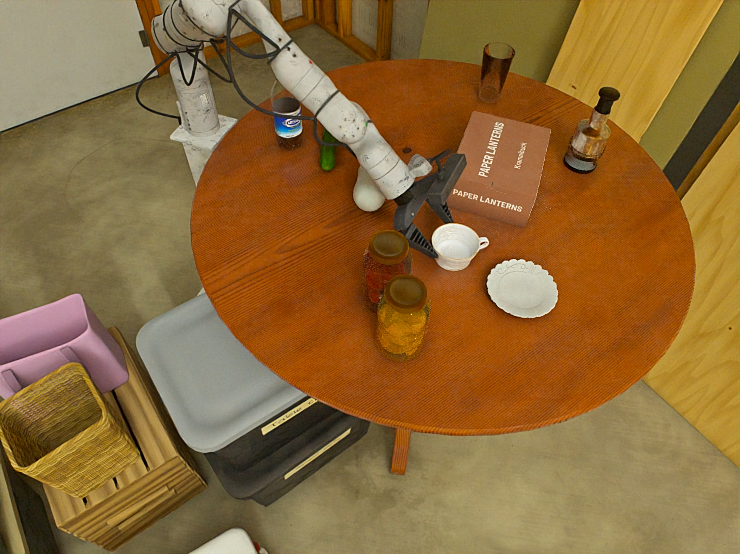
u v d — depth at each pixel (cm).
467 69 162.7
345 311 107.3
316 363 100.0
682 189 167.4
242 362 118.5
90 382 121.3
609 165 136.8
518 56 199.8
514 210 119.3
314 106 96.1
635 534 165.7
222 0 85.9
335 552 161.2
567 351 102.8
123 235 237.7
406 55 307.8
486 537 164.7
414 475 176.2
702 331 173.1
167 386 113.9
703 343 174.2
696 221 162.3
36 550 140.2
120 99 300.5
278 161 134.6
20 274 223.0
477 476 176.3
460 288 111.5
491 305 109.0
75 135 280.2
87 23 271.1
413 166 105.4
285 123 129.6
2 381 127.3
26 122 285.9
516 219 121.1
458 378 98.8
